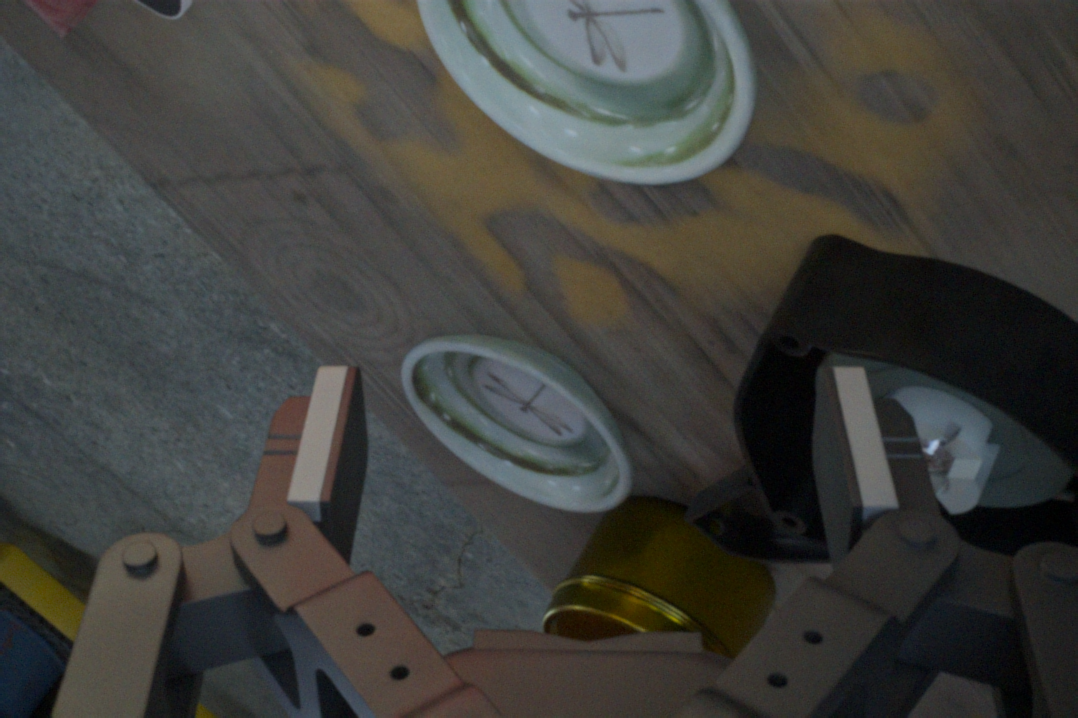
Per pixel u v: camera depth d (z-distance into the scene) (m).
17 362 4.070
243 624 0.233
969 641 0.224
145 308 3.379
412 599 3.882
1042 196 0.388
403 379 0.592
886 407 0.257
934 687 0.608
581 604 0.582
